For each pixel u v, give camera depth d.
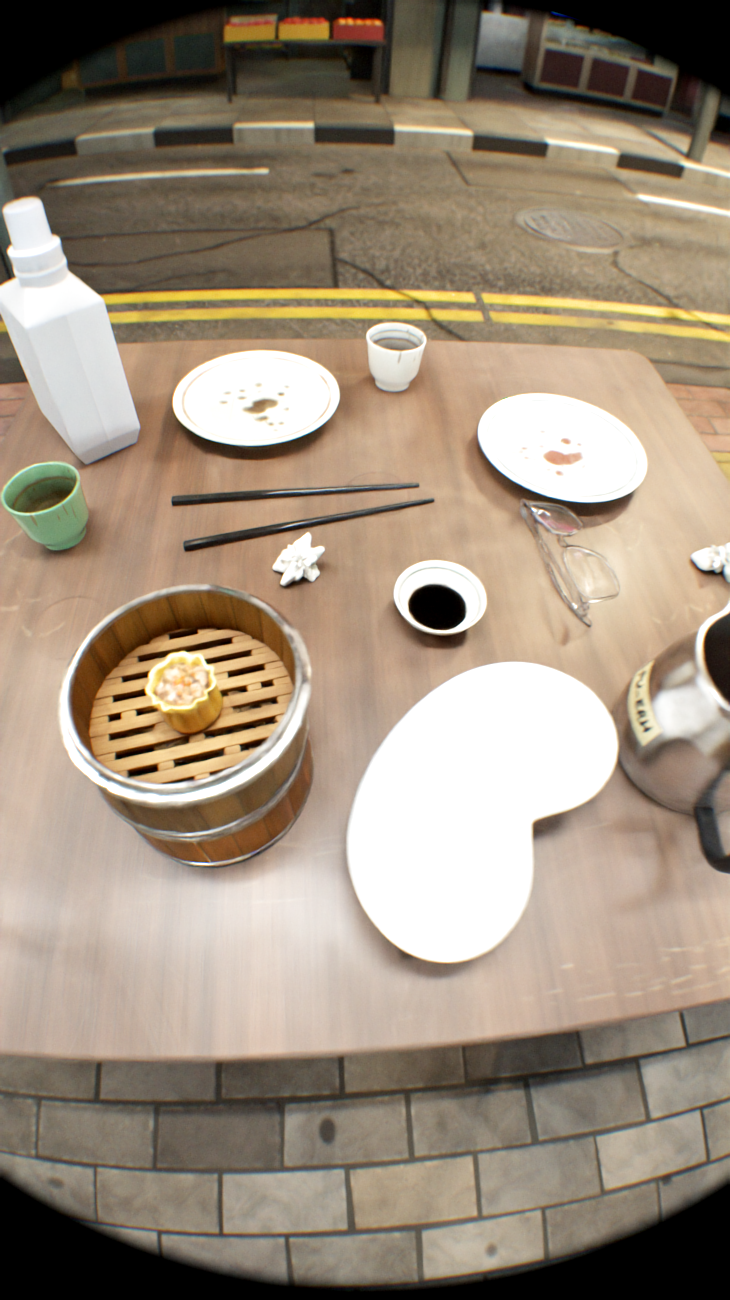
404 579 0.465
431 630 0.432
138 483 0.542
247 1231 0.727
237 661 0.338
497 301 2.398
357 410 0.624
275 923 0.333
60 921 0.324
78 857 0.347
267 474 0.557
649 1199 0.757
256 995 0.310
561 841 0.369
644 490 0.574
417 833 0.348
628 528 0.540
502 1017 0.309
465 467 0.578
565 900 0.348
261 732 0.313
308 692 0.293
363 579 0.487
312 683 0.427
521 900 0.304
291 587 0.478
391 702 0.421
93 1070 0.846
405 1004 0.312
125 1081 0.842
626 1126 0.833
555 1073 0.882
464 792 0.354
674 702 0.339
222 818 0.292
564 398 0.627
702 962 0.328
